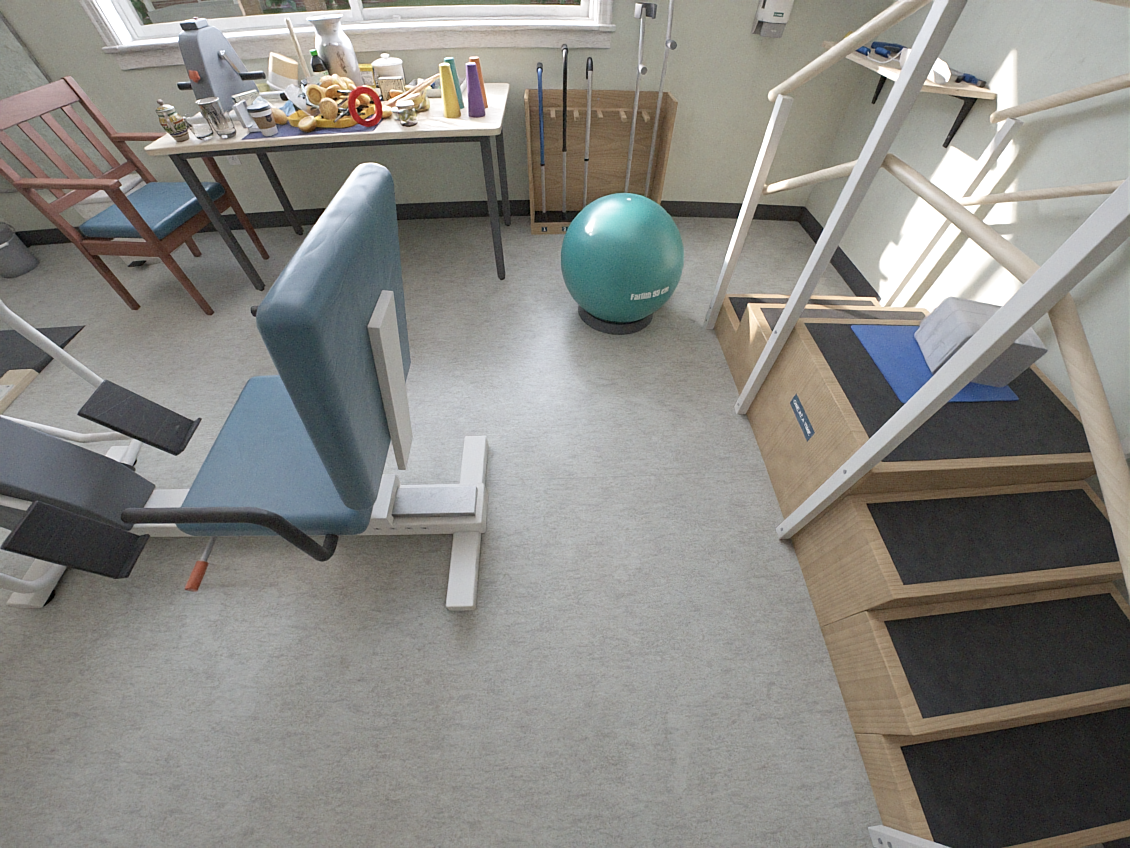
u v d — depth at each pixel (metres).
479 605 1.196
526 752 0.983
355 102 1.541
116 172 1.788
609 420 1.612
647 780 0.952
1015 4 1.243
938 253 1.652
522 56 1.901
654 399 1.681
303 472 0.877
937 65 1.381
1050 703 0.848
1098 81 0.997
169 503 1.214
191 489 0.846
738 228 1.541
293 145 1.552
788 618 1.184
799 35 1.853
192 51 1.422
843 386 1.123
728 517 1.379
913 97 0.760
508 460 1.495
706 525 1.361
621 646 1.138
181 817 0.865
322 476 0.873
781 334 1.299
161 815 0.864
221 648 1.091
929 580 0.912
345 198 0.563
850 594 1.038
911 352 1.214
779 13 1.717
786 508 1.358
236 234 2.457
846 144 2.153
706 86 2.033
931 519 1.006
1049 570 0.925
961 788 0.843
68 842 0.819
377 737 0.989
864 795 0.926
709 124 2.185
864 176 0.893
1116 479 0.495
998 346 0.625
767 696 1.062
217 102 1.470
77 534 0.954
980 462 0.980
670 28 1.743
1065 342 0.549
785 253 2.402
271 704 1.018
